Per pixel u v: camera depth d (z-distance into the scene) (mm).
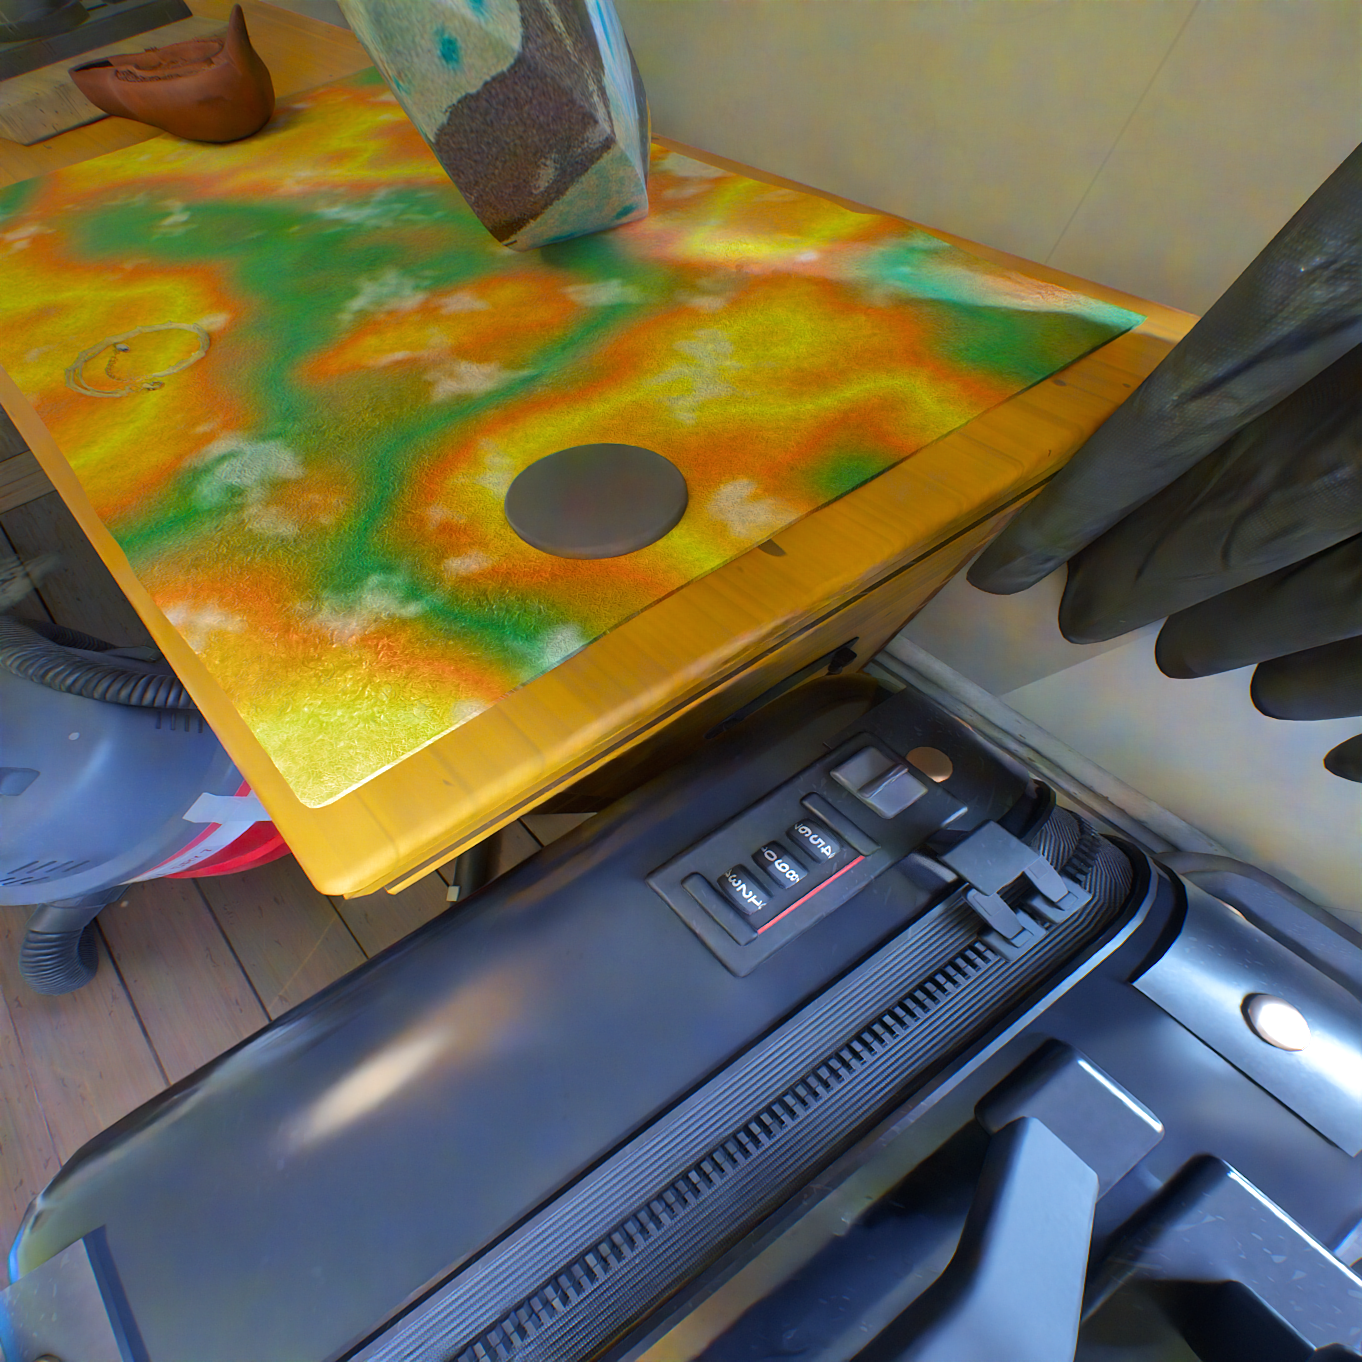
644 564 139
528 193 163
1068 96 178
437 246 218
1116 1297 100
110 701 414
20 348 210
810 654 292
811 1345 103
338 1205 118
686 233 205
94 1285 114
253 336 200
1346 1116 110
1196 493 168
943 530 149
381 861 115
